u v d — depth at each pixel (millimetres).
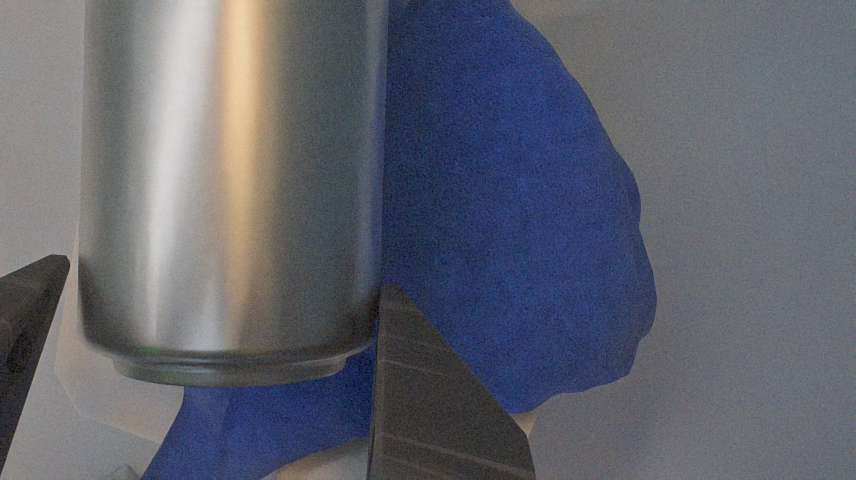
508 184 222
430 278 219
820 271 362
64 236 360
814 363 367
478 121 221
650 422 371
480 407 132
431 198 220
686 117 353
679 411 370
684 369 368
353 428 240
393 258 221
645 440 372
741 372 368
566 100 222
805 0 347
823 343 366
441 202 220
